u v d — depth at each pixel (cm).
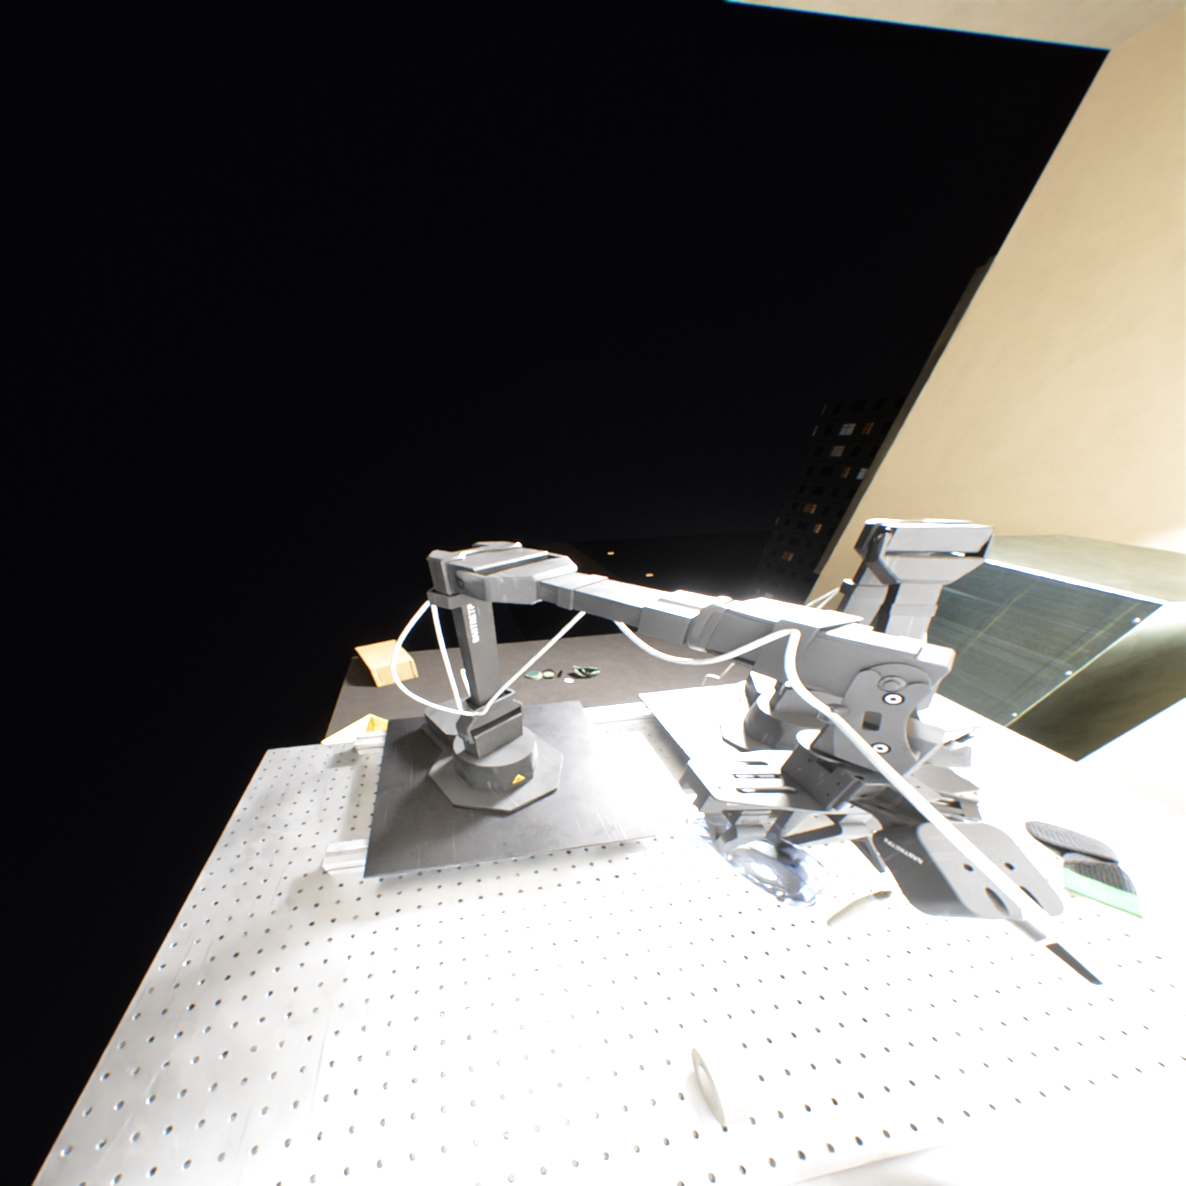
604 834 55.5
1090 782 67.0
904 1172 29.2
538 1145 33.6
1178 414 134.1
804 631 20.9
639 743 78.2
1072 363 153.5
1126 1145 26.2
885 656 19.6
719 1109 32.9
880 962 44.8
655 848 57.9
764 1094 35.9
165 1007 42.5
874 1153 32.8
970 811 41.5
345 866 53.7
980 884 16.7
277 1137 34.3
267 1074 37.8
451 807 60.2
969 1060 37.6
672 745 77.4
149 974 45.3
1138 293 137.2
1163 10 121.8
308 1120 35.1
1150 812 61.5
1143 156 131.8
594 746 71.6
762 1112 35.0
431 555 37.4
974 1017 40.4
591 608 30.6
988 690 114.1
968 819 41.5
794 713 67.2
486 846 54.2
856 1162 32.5
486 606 45.2
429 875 55.0
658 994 42.6
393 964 45.6
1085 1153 26.3
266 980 44.5
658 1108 35.3
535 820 57.8
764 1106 35.3
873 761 17.0
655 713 79.9
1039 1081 36.3
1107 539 153.1
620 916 49.7
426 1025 40.7
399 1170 32.6
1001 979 43.1
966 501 191.5
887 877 53.4
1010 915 16.0
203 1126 35.0
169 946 47.8
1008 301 166.7
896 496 220.0
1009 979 43.1
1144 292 136.1
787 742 67.2
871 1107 35.1
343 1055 38.9
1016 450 172.3
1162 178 129.3
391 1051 39.0
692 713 79.7
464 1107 35.6
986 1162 28.0
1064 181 147.7
